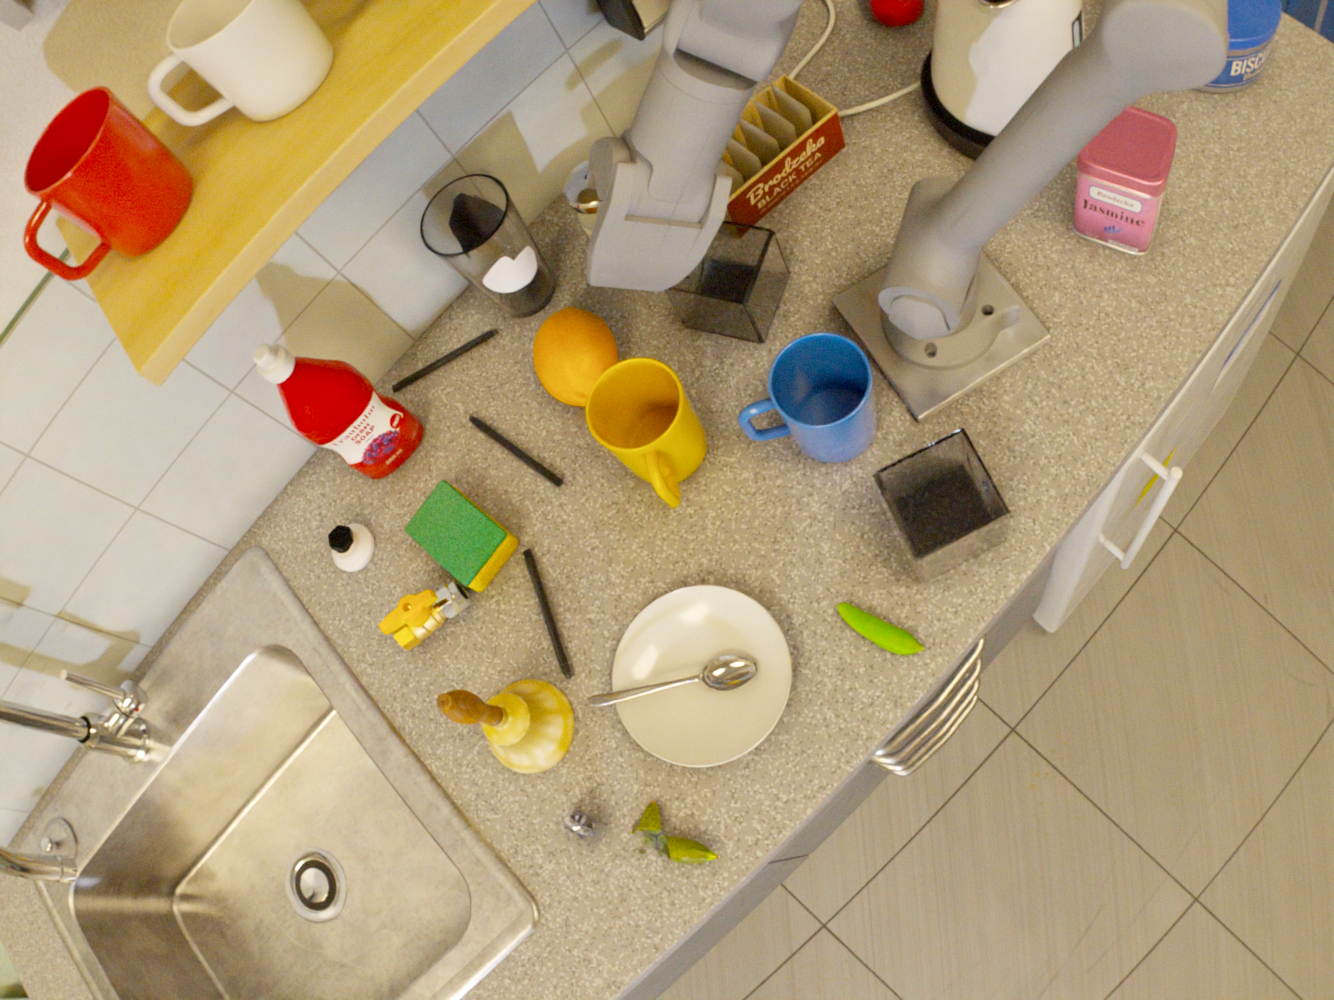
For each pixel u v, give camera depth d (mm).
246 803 1093
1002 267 850
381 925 1003
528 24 830
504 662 872
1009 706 1581
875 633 775
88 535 838
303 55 544
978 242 673
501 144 912
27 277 641
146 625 971
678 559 855
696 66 581
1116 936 1401
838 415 849
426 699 883
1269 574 1501
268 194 550
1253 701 1447
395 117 557
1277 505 1529
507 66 849
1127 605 1569
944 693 859
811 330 885
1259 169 801
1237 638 1489
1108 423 779
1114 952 1393
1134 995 1356
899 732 861
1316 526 1494
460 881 995
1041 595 1377
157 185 541
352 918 1015
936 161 903
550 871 801
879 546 807
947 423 822
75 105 518
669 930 757
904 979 1486
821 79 972
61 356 703
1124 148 727
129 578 913
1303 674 1430
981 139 870
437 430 968
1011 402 811
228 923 1057
